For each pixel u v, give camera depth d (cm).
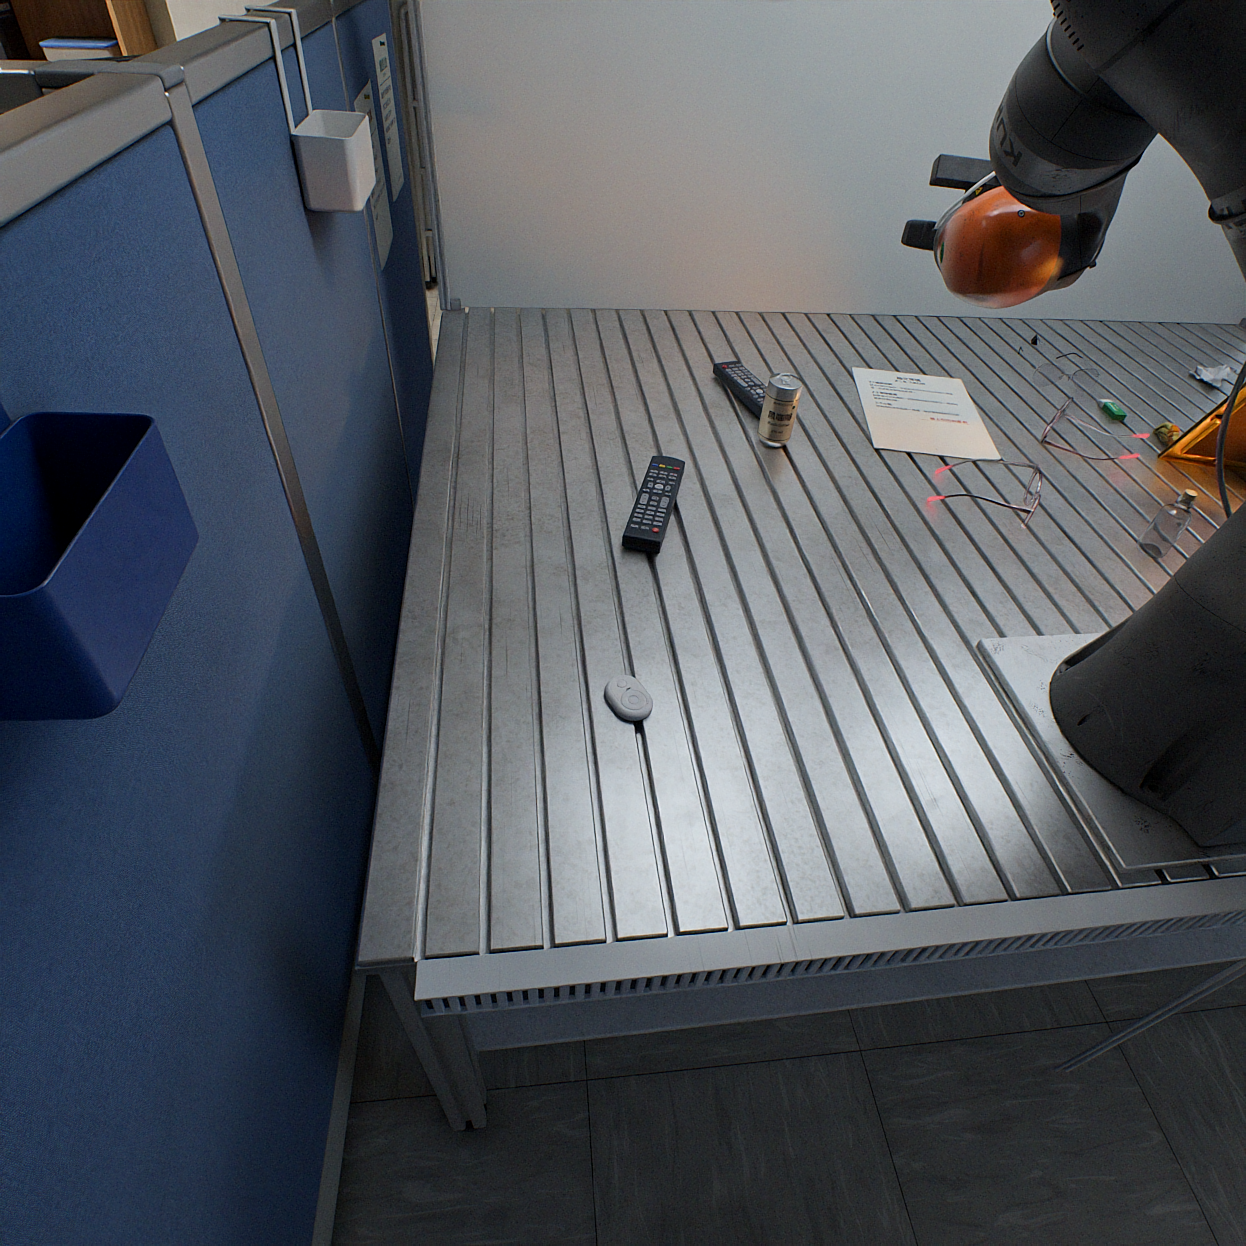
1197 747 67.2
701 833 67.0
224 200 71.8
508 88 123.9
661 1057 116.7
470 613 85.6
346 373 119.2
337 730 107.9
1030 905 64.1
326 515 105.4
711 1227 101.6
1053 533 104.7
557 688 78.3
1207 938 111.6
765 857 65.7
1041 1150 110.3
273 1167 76.8
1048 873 66.1
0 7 253.7
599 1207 102.5
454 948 58.3
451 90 123.1
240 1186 68.4
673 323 149.4
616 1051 117.0
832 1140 109.8
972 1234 102.5
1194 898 65.4
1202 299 166.3
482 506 100.6
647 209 139.9
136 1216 50.9
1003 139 66.4
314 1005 92.5
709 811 69.9
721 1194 104.3
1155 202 149.6
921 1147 109.8
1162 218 152.1
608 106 127.3
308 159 93.6
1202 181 52.1
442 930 59.3
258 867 75.8
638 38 121.0
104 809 49.1
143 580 40.6
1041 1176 107.9
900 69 128.2
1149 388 143.4
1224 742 65.0
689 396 127.1
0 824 39.5
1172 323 169.3
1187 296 165.3
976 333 156.9
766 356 140.9
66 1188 43.5
